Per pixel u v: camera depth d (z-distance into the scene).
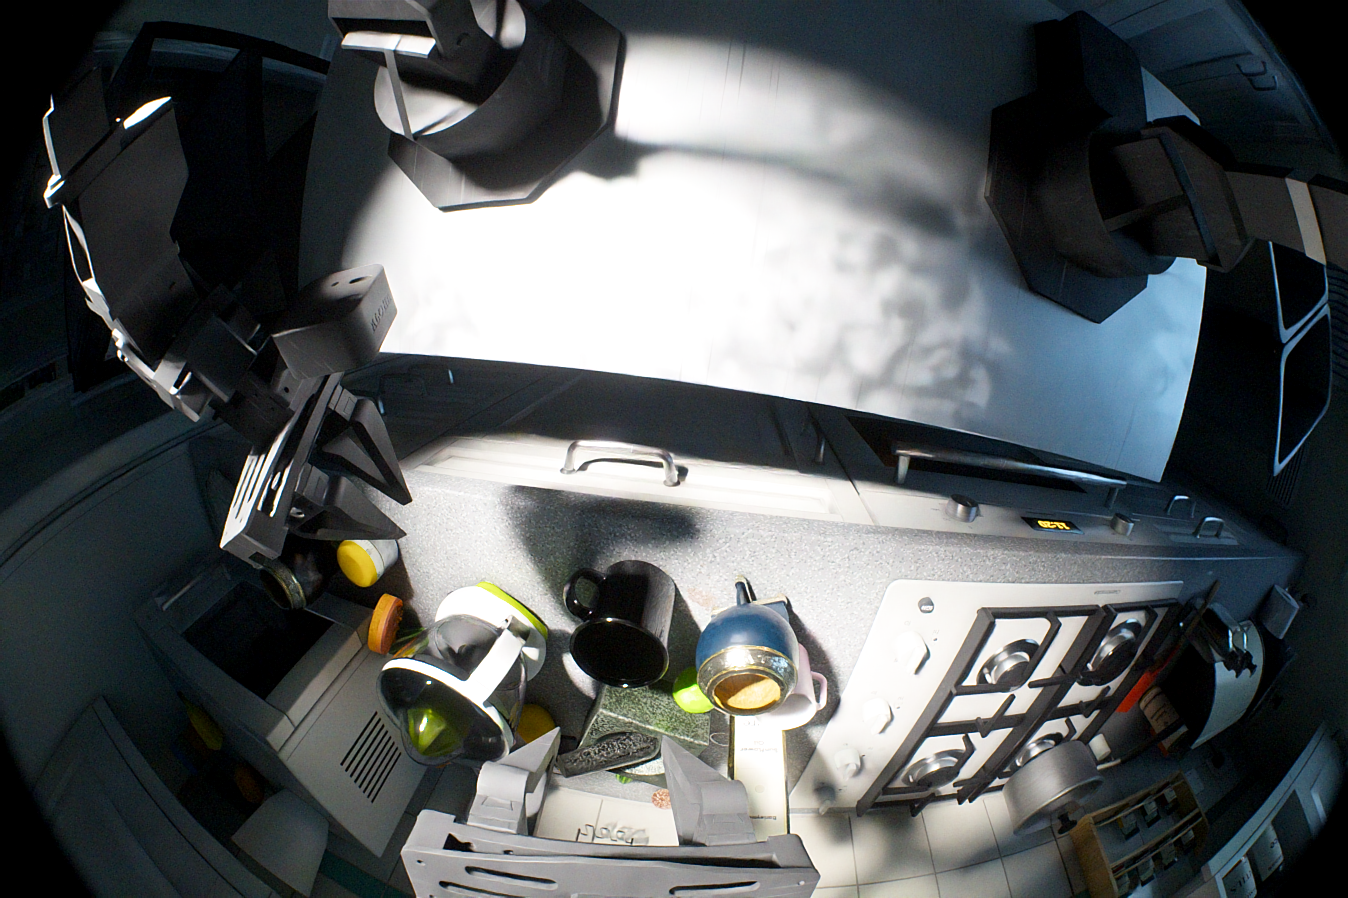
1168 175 0.121
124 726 0.232
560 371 1.102
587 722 0.501
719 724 0.545
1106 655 0.431
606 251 0.311
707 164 0.280
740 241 0.300
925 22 0.203
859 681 0.487
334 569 0.463
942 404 0.329
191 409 0.119
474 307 0.334
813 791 0.593
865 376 0.328
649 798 0.650
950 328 0.305
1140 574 0.405
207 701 0.305
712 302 0.319
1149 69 0.420
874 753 0.547
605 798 0.660
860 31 0.219
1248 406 0.390
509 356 0.348
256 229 0.537
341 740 0.410
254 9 0.371
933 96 0.234
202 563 0.459
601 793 0.659
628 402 0.872
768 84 0.249
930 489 0.583
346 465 0.245
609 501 0.459
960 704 0.498
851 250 0.293
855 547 0.424
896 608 0.442
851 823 0.619
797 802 0.615
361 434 0.230
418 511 0.460
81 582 0.217
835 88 0.244
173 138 0.059
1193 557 0.388
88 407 0.411
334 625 0.469
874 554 0.426
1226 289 0.365
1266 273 0.234
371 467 0.258
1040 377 0.308
